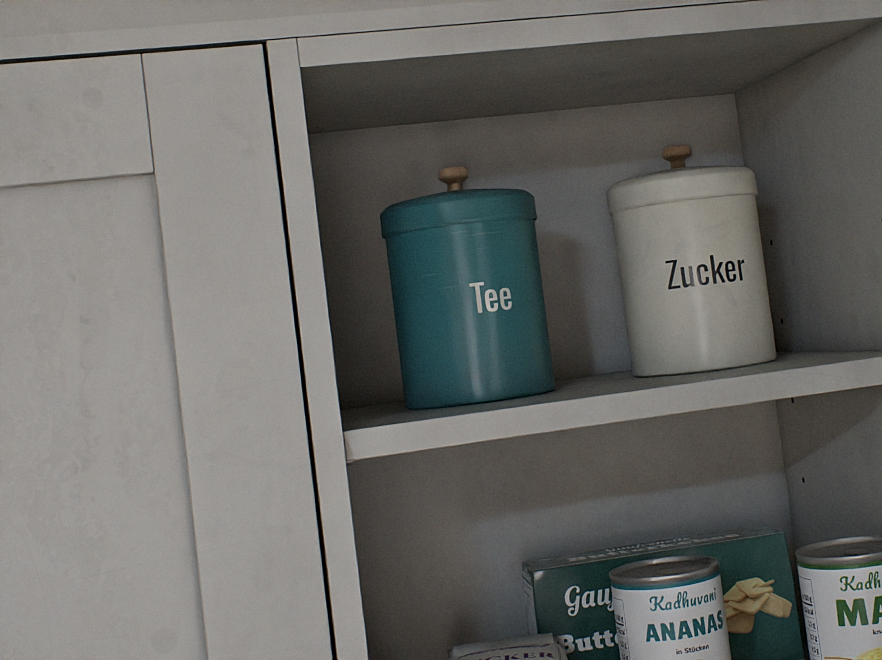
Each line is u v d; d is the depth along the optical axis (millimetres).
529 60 1001
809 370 988
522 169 1255
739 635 1153
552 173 1260
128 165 896
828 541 1075
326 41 927
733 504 1270
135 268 900
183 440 898
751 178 1117
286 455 902
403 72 986
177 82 906
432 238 1043
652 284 1097
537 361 1057
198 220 902
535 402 968
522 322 1051
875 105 1043
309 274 913
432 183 1238
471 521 1222
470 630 1215
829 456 1186
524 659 1022
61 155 889
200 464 891
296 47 923
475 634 1215
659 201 1090
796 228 1200
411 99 1105
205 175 905
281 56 921
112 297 896
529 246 1069
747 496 1273
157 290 902
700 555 1077
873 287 1077
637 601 1021
